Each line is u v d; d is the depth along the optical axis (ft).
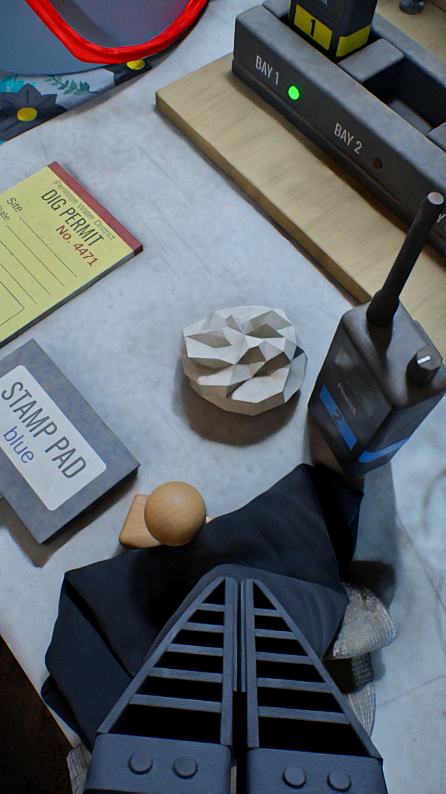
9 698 3.284
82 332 1.454
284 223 1.579
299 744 0.464
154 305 1.493
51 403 1.319
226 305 1.502
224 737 0.432
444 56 1.826
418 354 0.961
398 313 1.057
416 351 1.027
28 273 1.488
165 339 1.456
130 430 1.359
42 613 1.196
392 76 1.600
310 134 1.637
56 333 1.450
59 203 1.579
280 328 1.324
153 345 1.448
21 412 1.307
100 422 1.306
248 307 1.353
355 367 1.071
